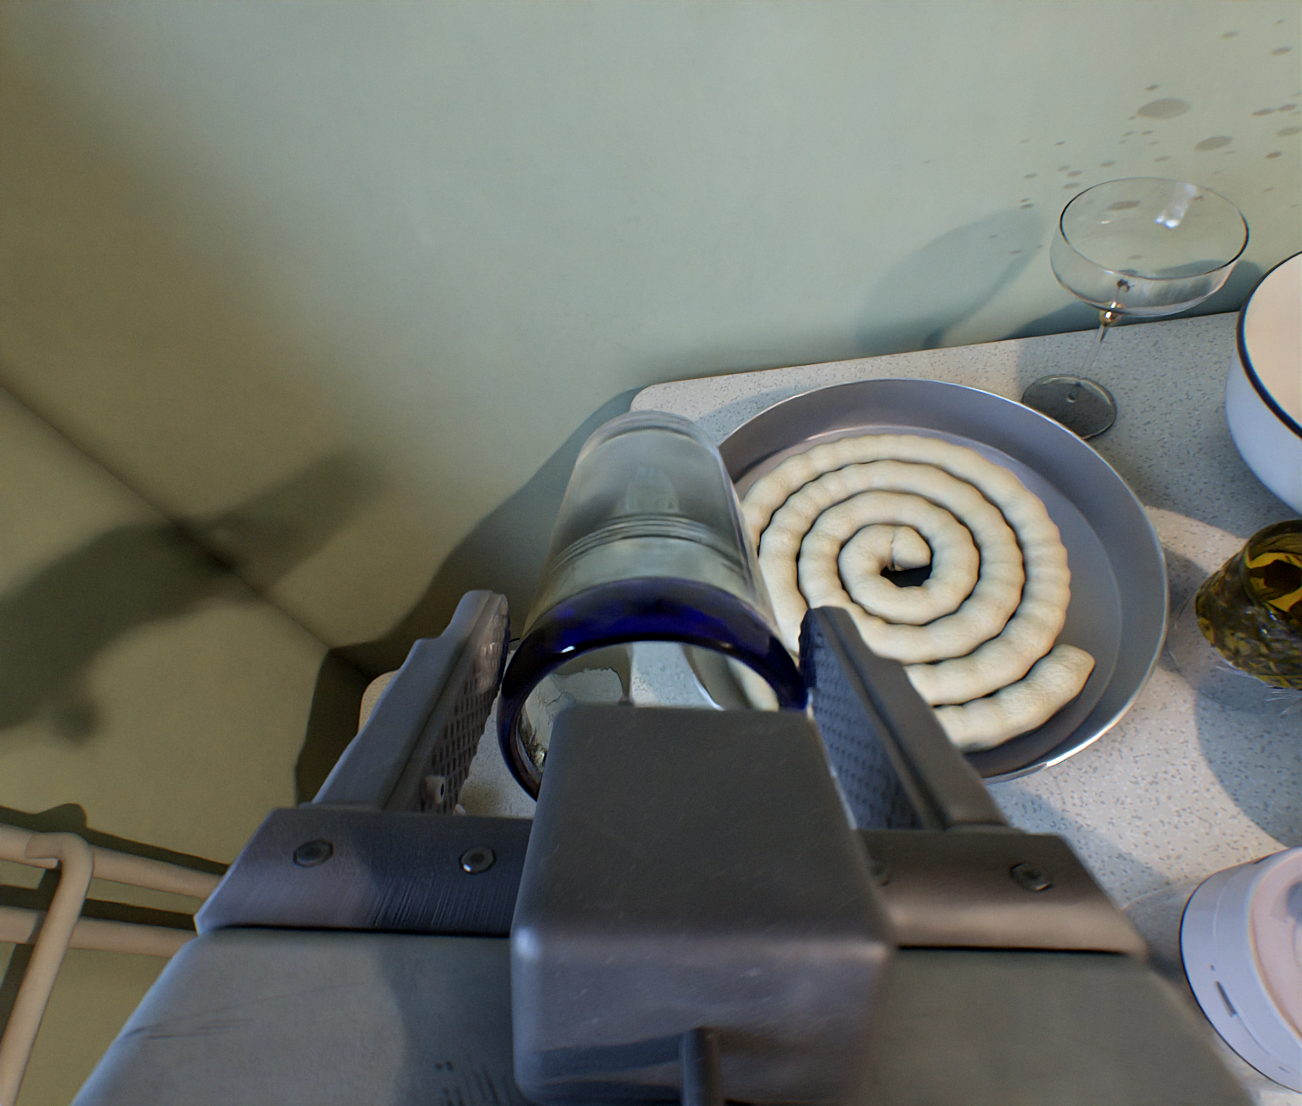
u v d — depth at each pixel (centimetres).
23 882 66.0
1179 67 46.8
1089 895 9.0
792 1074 6.1
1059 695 43.2
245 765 96.4
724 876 6.2
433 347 65.6
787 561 50.6
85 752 73.5
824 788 7.4
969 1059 6.9
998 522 49.9
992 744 42.9
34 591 69.9
